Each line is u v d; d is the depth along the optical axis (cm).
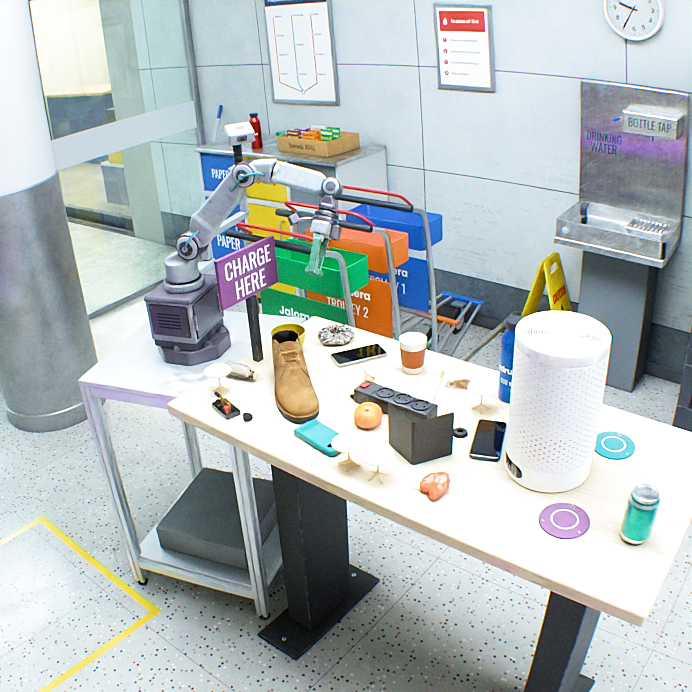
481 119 355.2
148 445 339.5
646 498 116.9
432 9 345.6
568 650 147.8
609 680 188.1
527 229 363.0
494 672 201.5
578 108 313.5
